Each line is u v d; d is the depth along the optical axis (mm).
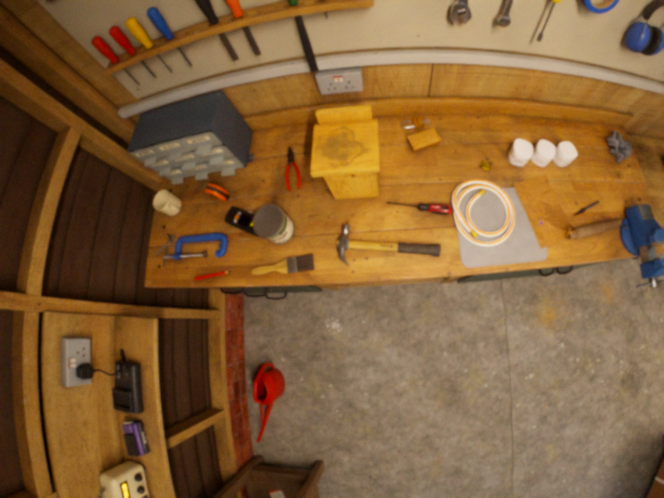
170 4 431
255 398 1302
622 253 886
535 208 924
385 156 974
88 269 685
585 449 1442
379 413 1548
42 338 418
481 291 1742
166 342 1058
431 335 1673
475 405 1557
